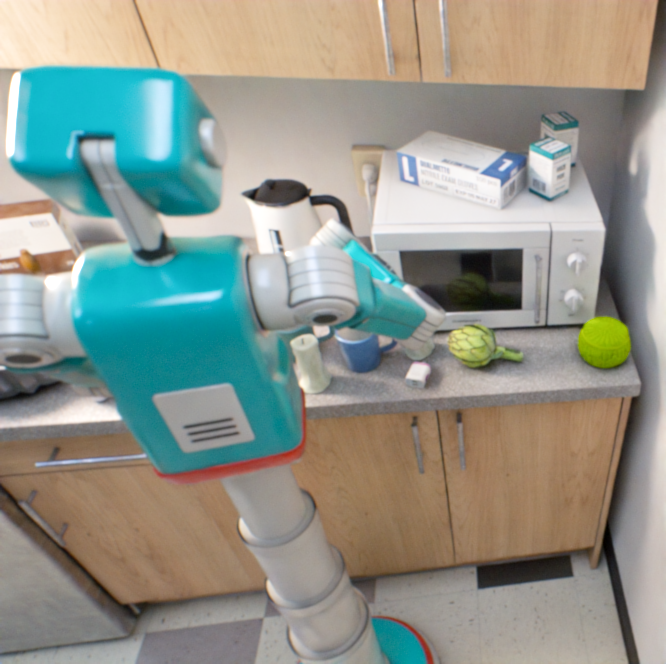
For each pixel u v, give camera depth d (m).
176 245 0.666
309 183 1.489
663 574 1.400
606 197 1.670
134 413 0.684
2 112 1.265
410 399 1.209
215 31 0.967
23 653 1.621
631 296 1.530
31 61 0.949
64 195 0.577
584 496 1.645
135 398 0.671
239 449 0.771
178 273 0.643
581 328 1.419
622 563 1.805
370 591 1.834
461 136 1.478
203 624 1.719
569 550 1.970
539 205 1.280
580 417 1.408
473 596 1.854
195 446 0.741
